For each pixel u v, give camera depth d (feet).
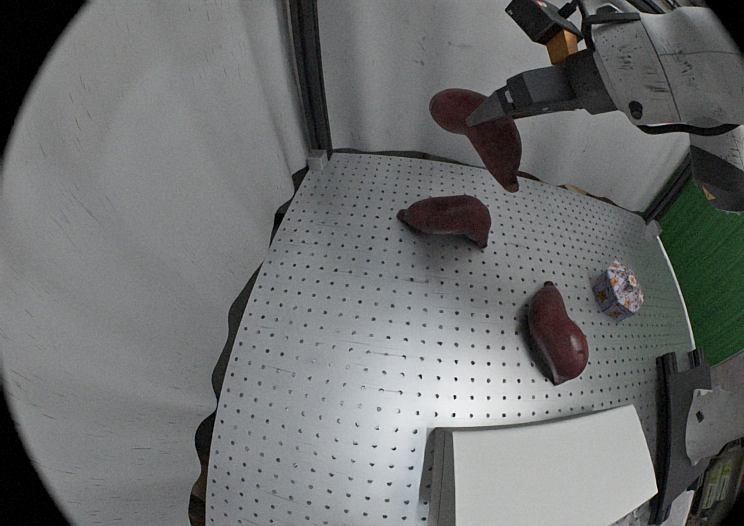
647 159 1.334
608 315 1.239
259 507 0.690
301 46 1.066
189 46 0.464
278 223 4.913
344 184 1.708
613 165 1.554
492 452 0.631
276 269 1.329
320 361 1.087
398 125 1.758
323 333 1.158
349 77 1.411
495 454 0.624
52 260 0.183
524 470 0.568
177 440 0.686
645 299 1.310
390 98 1.563
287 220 1.529
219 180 0.877
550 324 0.988
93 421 0.270
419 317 1.221
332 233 1.485
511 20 0.891
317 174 1.768
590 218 1.700
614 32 0.216
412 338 1.165
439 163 1.888
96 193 0.340
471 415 1.002
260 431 0.890
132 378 0.478
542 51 1.023
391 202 1.624
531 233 1.549
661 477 0.566
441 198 1.311
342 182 1.719
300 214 1.548
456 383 1.058
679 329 1.164
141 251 0.577
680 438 0.605
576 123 1.348
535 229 1.572
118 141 0.360
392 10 0.991
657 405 0.889
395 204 1.615
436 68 1.301
